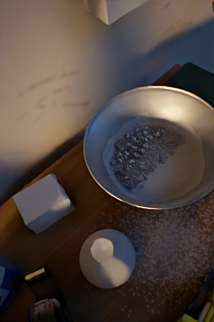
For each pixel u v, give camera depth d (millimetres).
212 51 676
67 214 358
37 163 450
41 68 339
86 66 393
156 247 326
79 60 376
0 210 370
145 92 384
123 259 277
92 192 371
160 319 286
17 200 332
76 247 335
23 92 342
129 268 280
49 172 394
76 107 433
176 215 344
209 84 408
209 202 348
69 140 474
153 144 397
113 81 461
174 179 365
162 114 402
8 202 375
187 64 434
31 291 314
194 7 496
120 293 304
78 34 347
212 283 290
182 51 567
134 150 391
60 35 329
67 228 349
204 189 302
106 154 384
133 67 478
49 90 371
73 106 427
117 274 273
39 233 349
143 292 303
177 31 507
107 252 261
